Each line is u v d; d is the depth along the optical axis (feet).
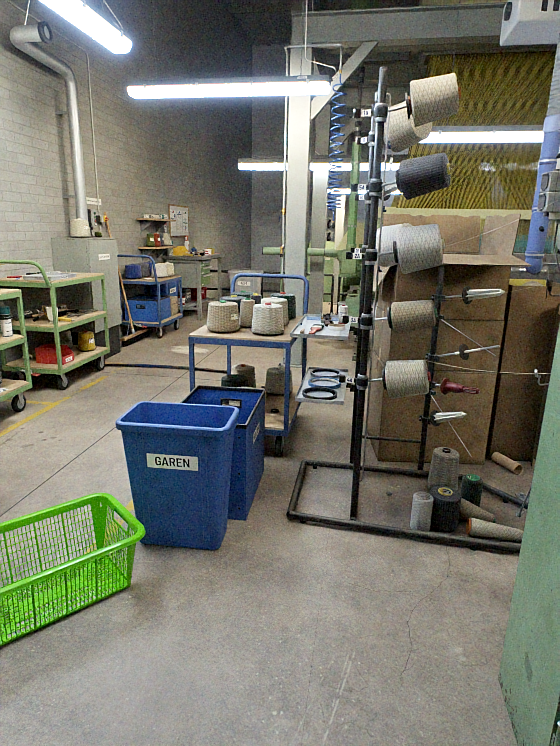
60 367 12.458
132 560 5.781
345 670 4.853
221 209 31.274
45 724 4.266
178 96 12.735
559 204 6.491
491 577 6.214
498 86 16.642
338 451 9.680
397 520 7.402
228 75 30.888
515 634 4.387
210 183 28.794
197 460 6.174
